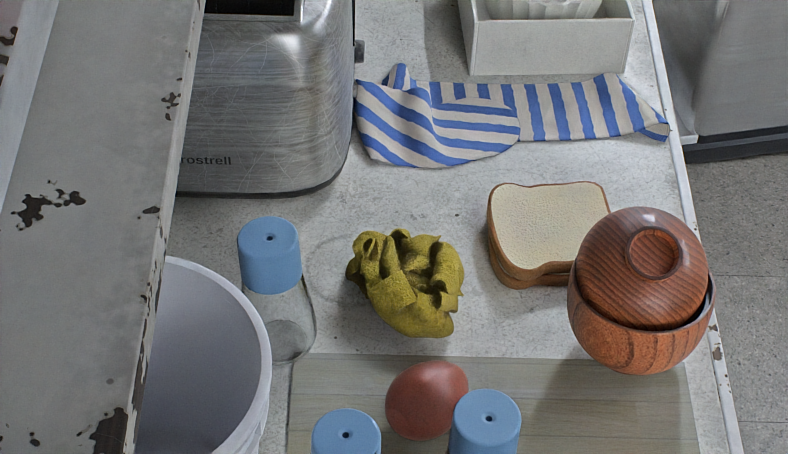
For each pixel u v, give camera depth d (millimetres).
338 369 1116
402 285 1126
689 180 2469
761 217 2413
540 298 1181
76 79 604
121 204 553
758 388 2155
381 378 1112
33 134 579
